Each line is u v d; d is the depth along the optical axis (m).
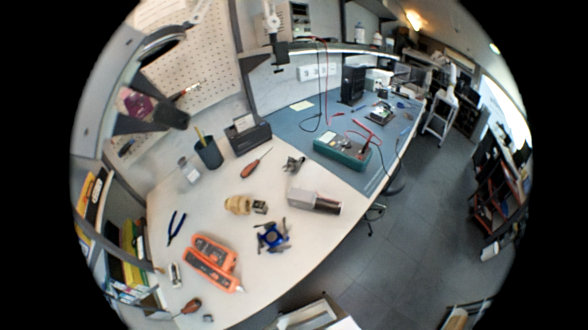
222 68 0.401
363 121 0.571
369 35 0.799
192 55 0.289
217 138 0.576
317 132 0.530
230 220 0.324
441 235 0.899
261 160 0.456
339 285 0.843
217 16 0.238
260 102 0.631
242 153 0.474
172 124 0.129
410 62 1.305
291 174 0.408
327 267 0.951
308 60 0.653
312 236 0.291
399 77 1.098
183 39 0.132
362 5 0.501
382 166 0.400
